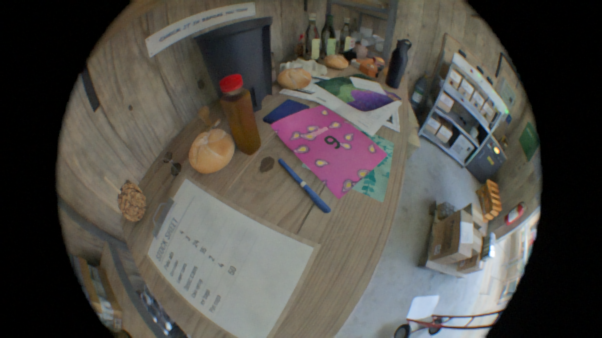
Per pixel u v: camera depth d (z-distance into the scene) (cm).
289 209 27.3
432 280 78.7
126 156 23.6
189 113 40.7
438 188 123.5
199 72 35.1
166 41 17.3
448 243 66.3
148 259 19.8
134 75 15.1
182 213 25.8
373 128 37.2
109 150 16.6
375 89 49.0
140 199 23.2
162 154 34.6
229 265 21.7
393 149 34.3
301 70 42.8
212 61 24.4
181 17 14.8
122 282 11.2
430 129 150.7
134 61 12.2
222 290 19.3
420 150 148.8
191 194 27.9
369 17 103.7
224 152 28.9
